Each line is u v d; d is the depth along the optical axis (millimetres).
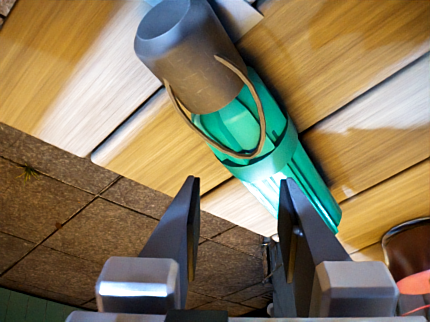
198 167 362
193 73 218
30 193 1395
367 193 402
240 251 1769
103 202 1445
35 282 2019
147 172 366
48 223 1556
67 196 1413
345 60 274
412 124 324
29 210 1481
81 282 2014
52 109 303
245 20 246
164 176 372
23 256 1796
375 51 268
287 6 241
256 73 259
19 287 2076
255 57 271
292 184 150
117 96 295
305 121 320
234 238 1671
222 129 247
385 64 276
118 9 240
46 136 326
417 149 349
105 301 89
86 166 1283
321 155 353
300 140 338
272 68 278
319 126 327
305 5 241
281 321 81
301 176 298
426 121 321
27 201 1434
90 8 239
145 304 89
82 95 293
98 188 1379
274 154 267
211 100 233
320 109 310
